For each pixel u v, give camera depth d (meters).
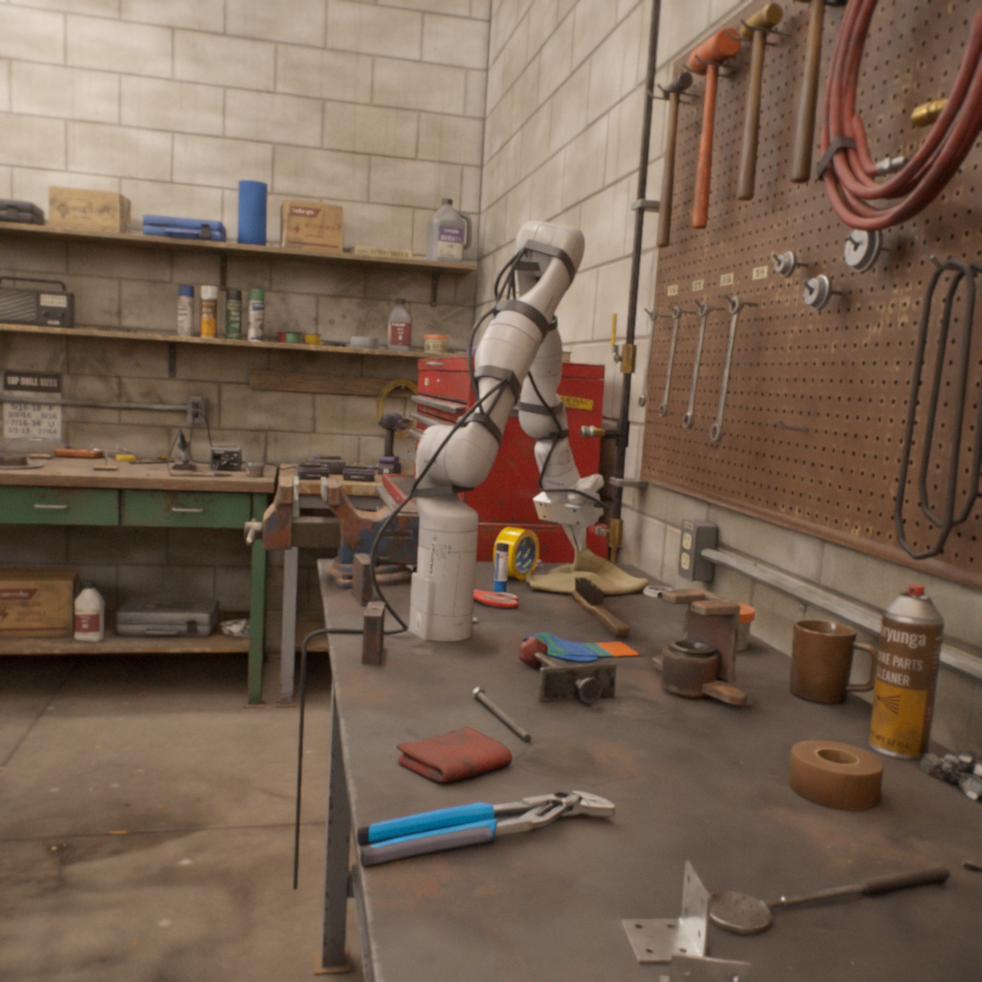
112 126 3.871
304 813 2.786
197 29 3.886
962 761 1.052
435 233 4.003
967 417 1.118
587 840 0.852
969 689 1.137
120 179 3.903
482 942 0.690
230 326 3.960
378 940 0.685
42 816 2.686
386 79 4.066
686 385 1.906
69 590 3.638
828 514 1.395
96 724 3.368
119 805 2.774
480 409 1.427
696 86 1.908
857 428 1.331
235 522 3.507
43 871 2.405
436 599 1.451
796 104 1.524
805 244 1.482
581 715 1.169
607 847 0.841
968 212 1.131
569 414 2.290
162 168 3.928
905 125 1.251
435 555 1.444
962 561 1.119
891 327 1.264
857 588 1.361
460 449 1.408
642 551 2.179
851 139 1.249
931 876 0.808
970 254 1.123
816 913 0.757
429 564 1.450
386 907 0.727
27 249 3.863
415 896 0.745
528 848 0.831
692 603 1.241
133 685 3.786
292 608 3.605
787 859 0.841
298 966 2.081
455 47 4.108
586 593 1.707
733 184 1.732
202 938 2.163
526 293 1.541
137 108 3.878
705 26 1.937
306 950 2.139
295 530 1.813
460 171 4.182
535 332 1.517
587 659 1.396
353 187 4.097
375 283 4.171
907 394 1.227
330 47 4.002
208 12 3.886
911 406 1.133
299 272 4.097
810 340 1.458
